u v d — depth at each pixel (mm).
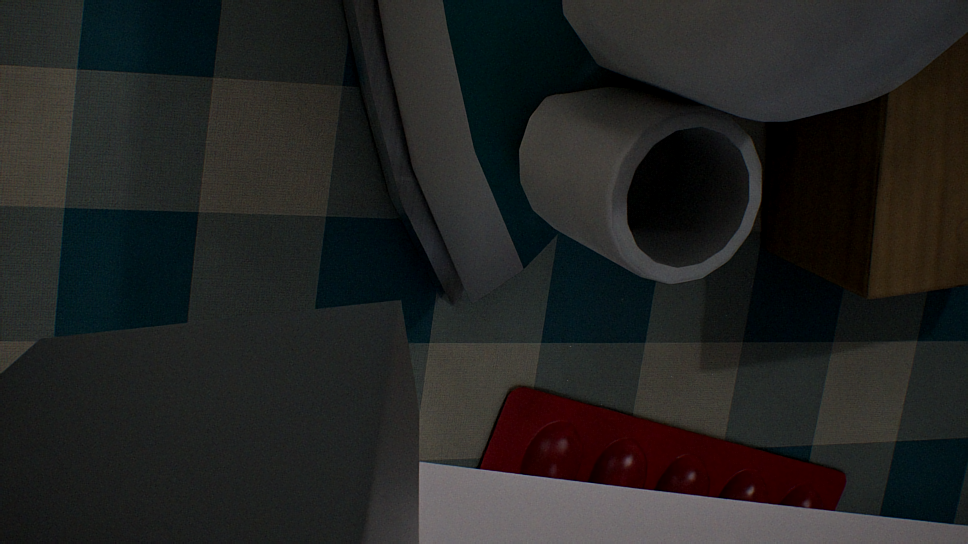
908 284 341
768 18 217
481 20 281
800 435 390
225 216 316
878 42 214
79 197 303
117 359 55
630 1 241
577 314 355
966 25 215
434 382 345
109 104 301
